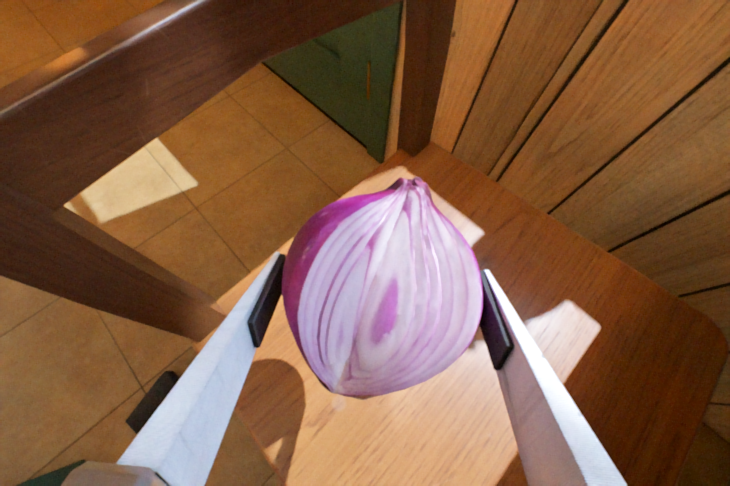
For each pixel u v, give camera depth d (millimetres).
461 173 362
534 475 67
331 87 889
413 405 256
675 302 299
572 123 458
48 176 132
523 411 74
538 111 484
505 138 561
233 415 643
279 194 885
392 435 247
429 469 237
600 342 281
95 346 697
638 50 353
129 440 620
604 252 321
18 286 754
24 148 120
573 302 297
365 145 971
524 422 73
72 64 121
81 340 702
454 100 592
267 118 1014
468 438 247
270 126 999
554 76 436
